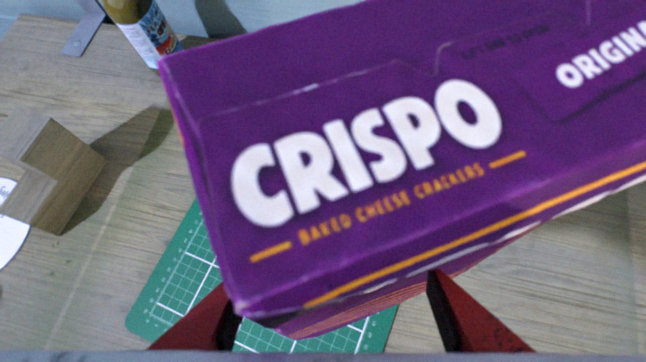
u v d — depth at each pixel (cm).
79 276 35.9
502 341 9.7
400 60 8.7
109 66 46.2
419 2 9.4
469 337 9.9
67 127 43.0
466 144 7.8
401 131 7.9
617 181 8.6
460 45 8.8
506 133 7.9
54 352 6.9
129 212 38.1
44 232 38.0
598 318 31.0
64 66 46.8
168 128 41.9
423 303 32.5
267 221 7.0
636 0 9.6
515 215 7.9
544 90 8.4
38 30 49.8
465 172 7.6
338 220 7.1
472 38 8.9
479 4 9.5
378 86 8.3
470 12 9.3
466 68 8.6
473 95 8.3
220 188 7.2
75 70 46.4
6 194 40.0
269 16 43.5
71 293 35.3
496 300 32.2
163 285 34.6
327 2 39.7
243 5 42.9
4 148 32.0
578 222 34.2
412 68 8.5
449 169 7.6
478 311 10.9
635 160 8.3
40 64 47.3
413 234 7.1
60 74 46.3
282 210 7.1
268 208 7.1
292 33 8.9
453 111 8.1
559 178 7.7
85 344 33.3
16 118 33.3
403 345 31.3
